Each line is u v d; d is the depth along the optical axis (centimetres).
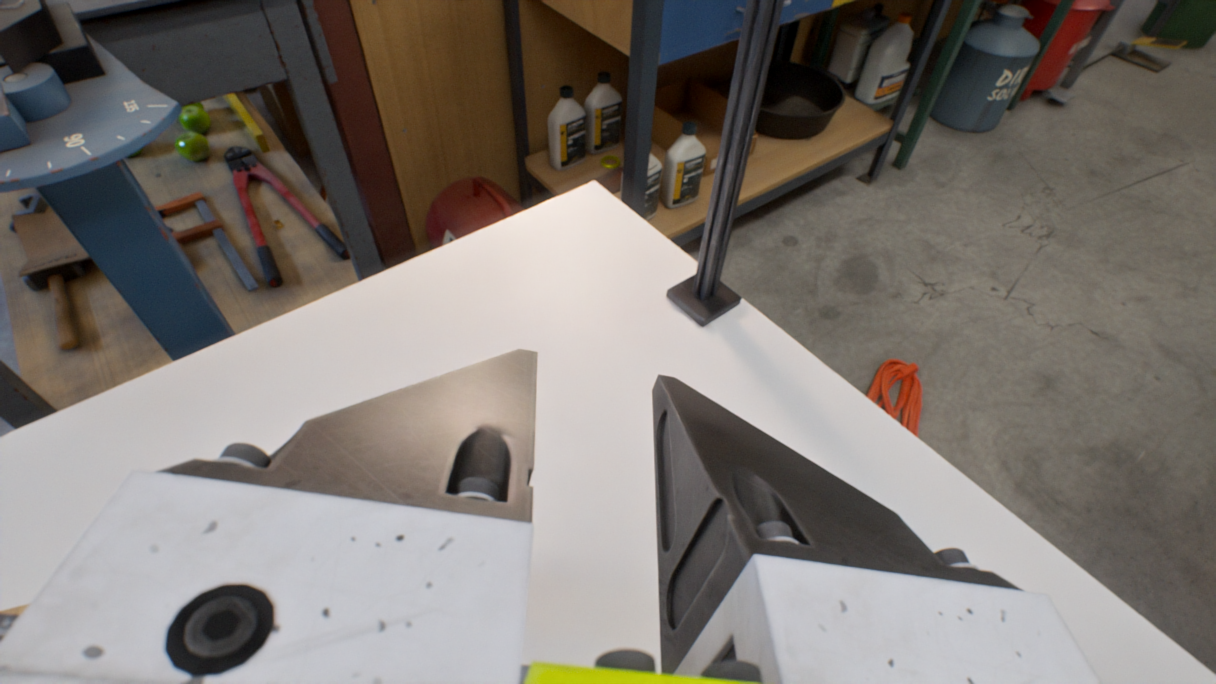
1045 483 141.7
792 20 136.3
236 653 5.4
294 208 160.9
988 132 241.8
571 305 68.5
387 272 70.8
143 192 76.4
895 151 230.3
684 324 67.3
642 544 51.1
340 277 145.1
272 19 95.1
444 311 67.2
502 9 150.1
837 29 238.3
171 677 5.1
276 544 6.2
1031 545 52.4
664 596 10.6
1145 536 134.2
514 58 155.4
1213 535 135.0
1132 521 136.4
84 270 142.0
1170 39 281.0
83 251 141.7
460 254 73.2
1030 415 154.0
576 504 53.2
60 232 150.7
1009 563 51.3
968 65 227.0
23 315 133.8
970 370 162.7
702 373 63.0
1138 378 163.2
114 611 5.4
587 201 80.8
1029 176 223.0
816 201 208.3
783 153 187.0
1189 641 120.3
